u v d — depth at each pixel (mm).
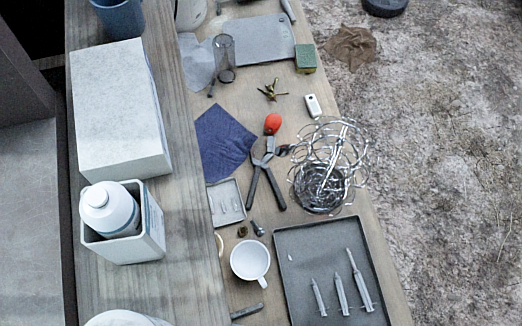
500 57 2419
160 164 616
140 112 614
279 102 1290
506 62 2404
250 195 1143
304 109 1279
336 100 2298
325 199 1145
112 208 451
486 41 2468
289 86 1314
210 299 576
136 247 517
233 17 1432
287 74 1333
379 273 1075
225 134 1244
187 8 1302
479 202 2049
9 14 970
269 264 1026
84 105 619
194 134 682
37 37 1064
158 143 593
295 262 1085
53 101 654
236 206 1148
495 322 1810
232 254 1037
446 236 1978
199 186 644
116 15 689
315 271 1075
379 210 2037
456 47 2446
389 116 2253
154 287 583
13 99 588
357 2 2591
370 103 2288
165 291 581
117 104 620
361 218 1136
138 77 640
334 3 2588
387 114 2258
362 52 2422
